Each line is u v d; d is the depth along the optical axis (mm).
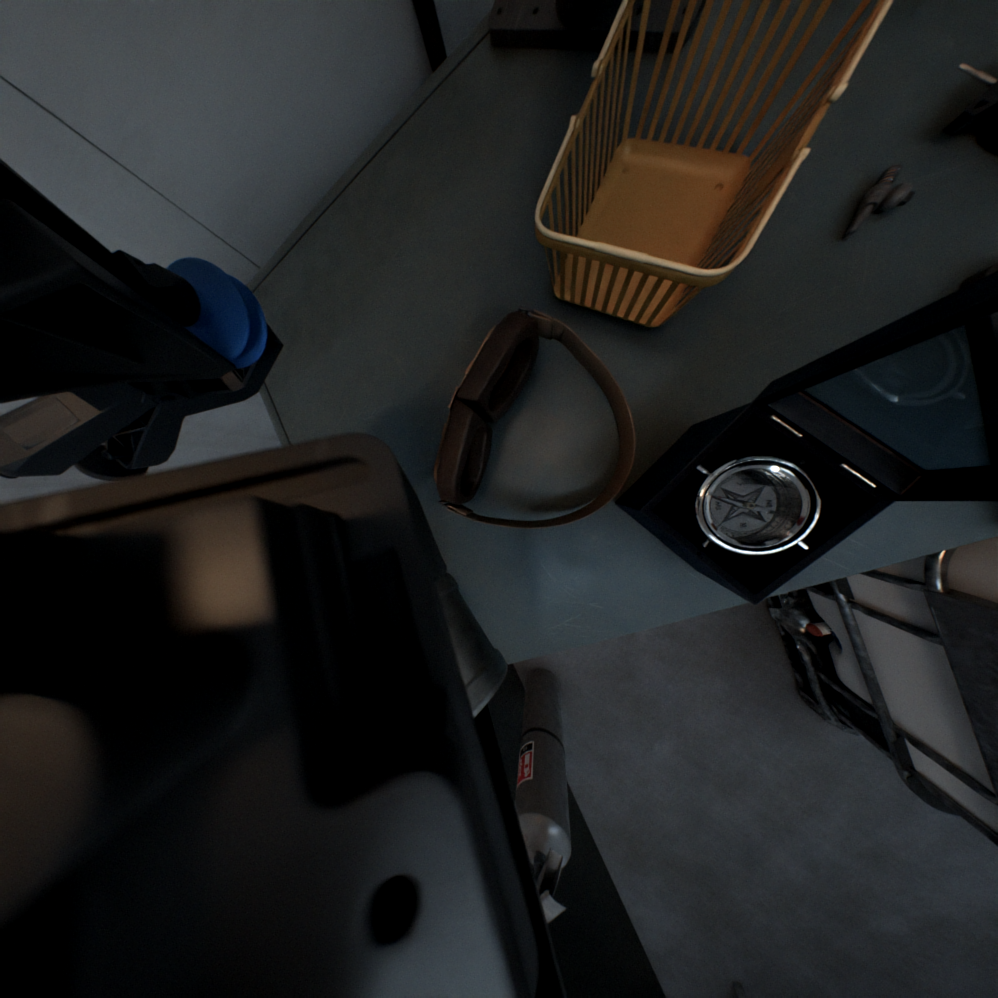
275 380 334
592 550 236
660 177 194
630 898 1253
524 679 1323
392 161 261
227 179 281
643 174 197
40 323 64
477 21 254
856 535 181
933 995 930
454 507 214
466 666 74
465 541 273
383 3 225
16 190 77
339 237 287
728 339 193
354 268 284
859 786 951
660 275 142
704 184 186
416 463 282
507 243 234
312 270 302
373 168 267
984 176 148
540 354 234
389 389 284
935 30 148
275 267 322
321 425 317
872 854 955
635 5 183
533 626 258
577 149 211
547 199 152
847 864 981
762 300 185
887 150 159
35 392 76
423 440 277
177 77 216
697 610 215
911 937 937
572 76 207
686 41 183
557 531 244
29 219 56
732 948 1131
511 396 225
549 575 249
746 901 1099
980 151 148
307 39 226
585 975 1357
